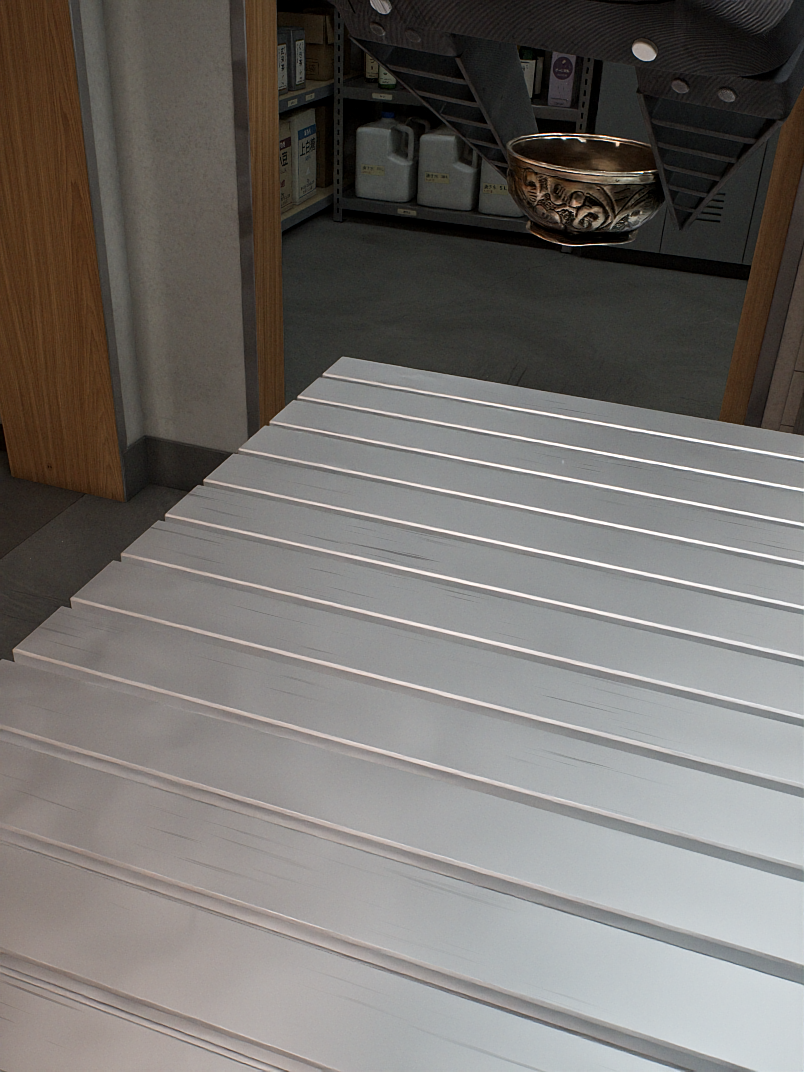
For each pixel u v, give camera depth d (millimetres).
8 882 487
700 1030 436
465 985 455
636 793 552
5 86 1905
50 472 2327
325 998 442
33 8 1814
